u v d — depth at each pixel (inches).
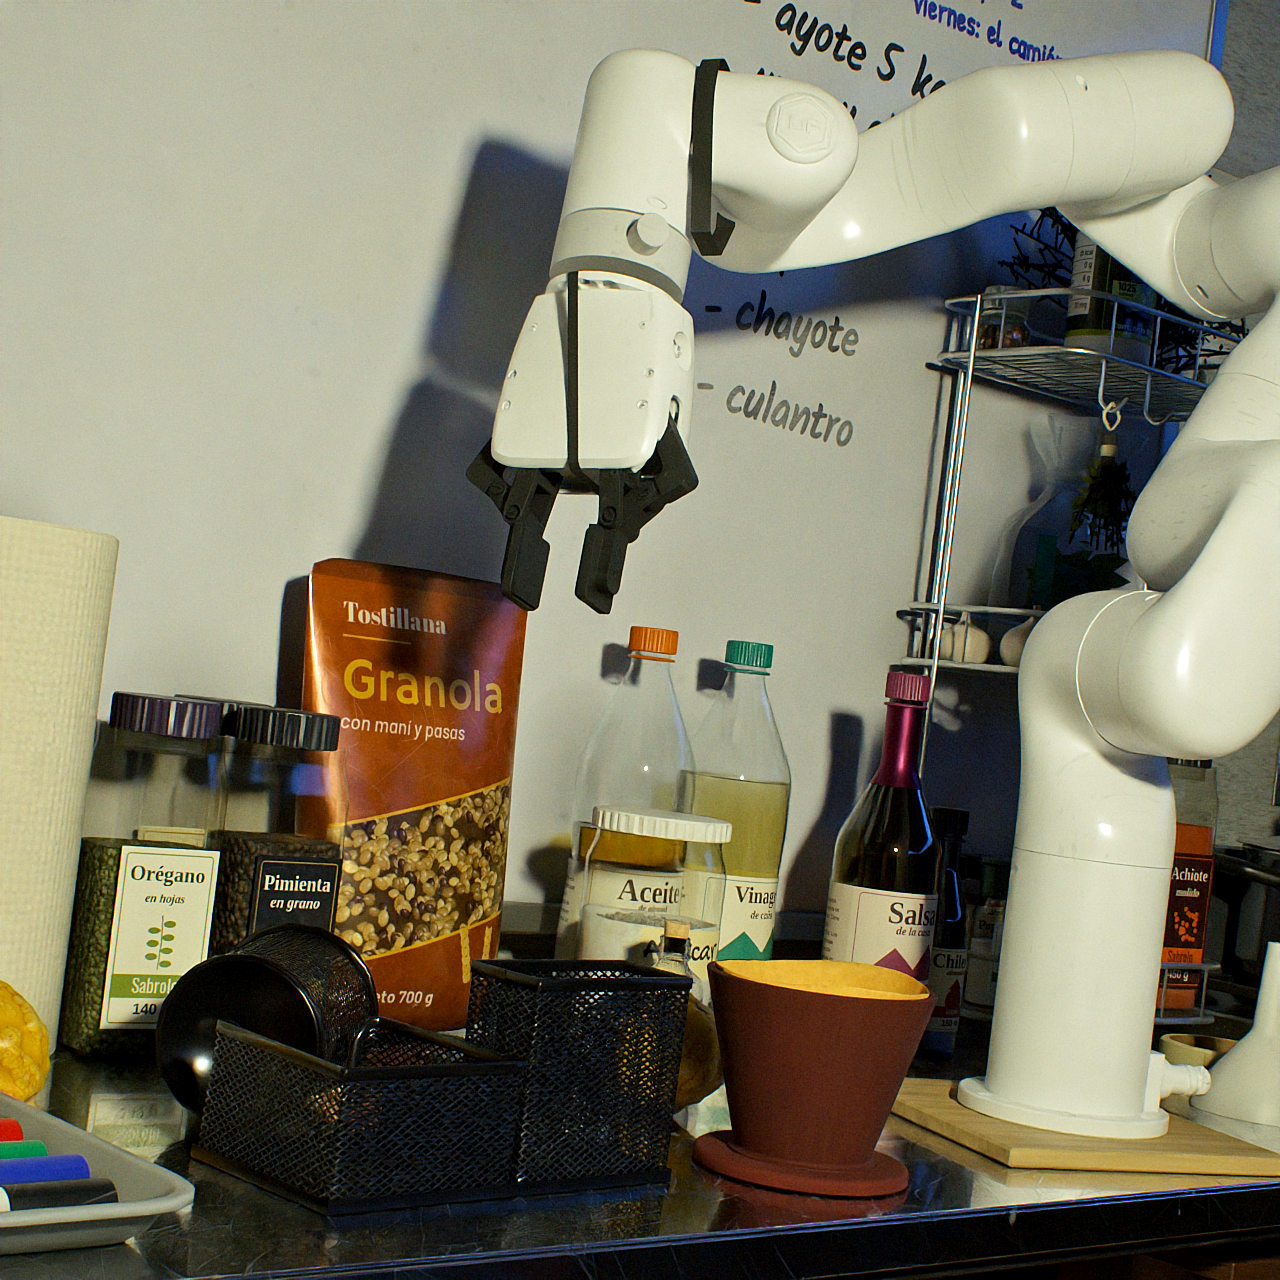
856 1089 42.20
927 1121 49.91
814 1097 42.10
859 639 67.29
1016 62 70.13
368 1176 36.18
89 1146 35.05
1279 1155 49.88
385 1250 34.04
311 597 52.01
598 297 46.13
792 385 64.73
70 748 44.80
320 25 53.62
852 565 66.87
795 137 46.73
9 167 48.76
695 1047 46.27
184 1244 32.98
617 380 45.37
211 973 41.12
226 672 53.16
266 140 52.87
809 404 65.23
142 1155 38.23
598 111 47.10
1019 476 71.61
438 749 53.61
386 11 54.81
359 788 52.17
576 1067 39.31
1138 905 50.08
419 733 53.30
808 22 64.14
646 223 45.48
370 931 52.04
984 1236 42.53
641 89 46.82
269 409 53.43
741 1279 38.34
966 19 68.49
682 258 46.76
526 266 58.15
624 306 45.85
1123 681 48.18
